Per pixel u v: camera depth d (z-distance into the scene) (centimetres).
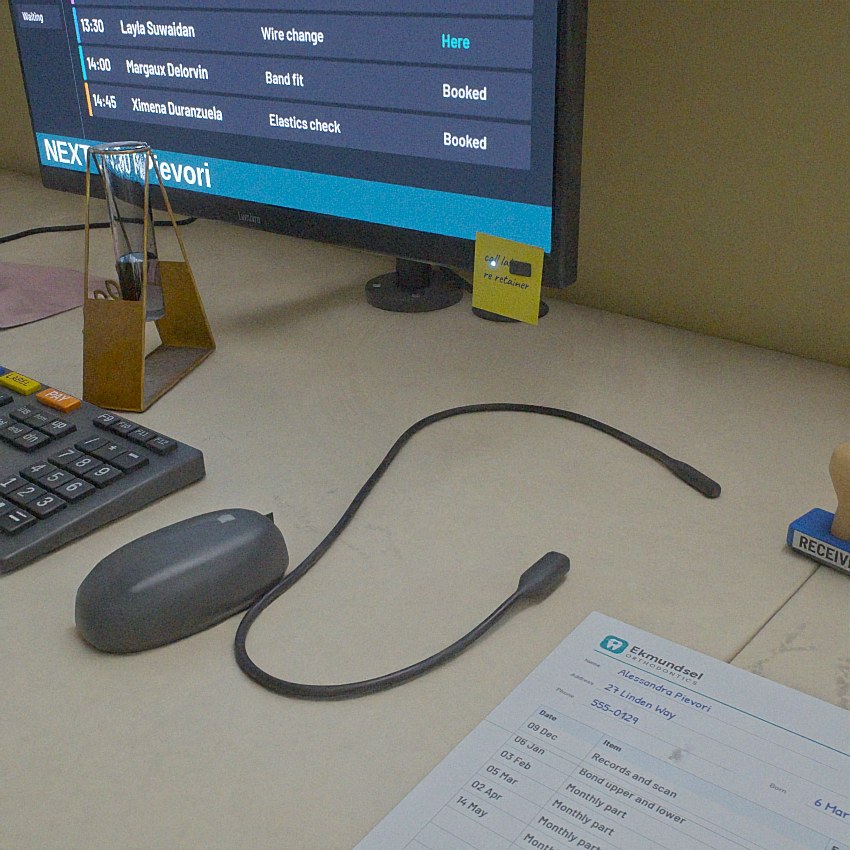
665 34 76.7
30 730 42.9
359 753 41.2
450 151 62.7
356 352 81.2
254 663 46.5
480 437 66.9
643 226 83.6
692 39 75.4
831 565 52.2
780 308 78.1
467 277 98.4
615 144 82.7
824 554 51.9
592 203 86.1
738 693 43.7
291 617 49.6
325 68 66.3
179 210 80.8
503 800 38.6
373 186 67.5
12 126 146.9
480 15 58.0
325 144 68.7
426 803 38.6
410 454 64.9
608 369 76.7
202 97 74.4
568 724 42.3
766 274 77.9
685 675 44.8
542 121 58.0
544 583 49.8
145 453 61.8
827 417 68.3
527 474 62.1
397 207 66.9
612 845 36.6
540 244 61.1
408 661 46.3
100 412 67.1
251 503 59.8
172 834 37.7
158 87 77.0
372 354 80.7
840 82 69.5
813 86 70.8
